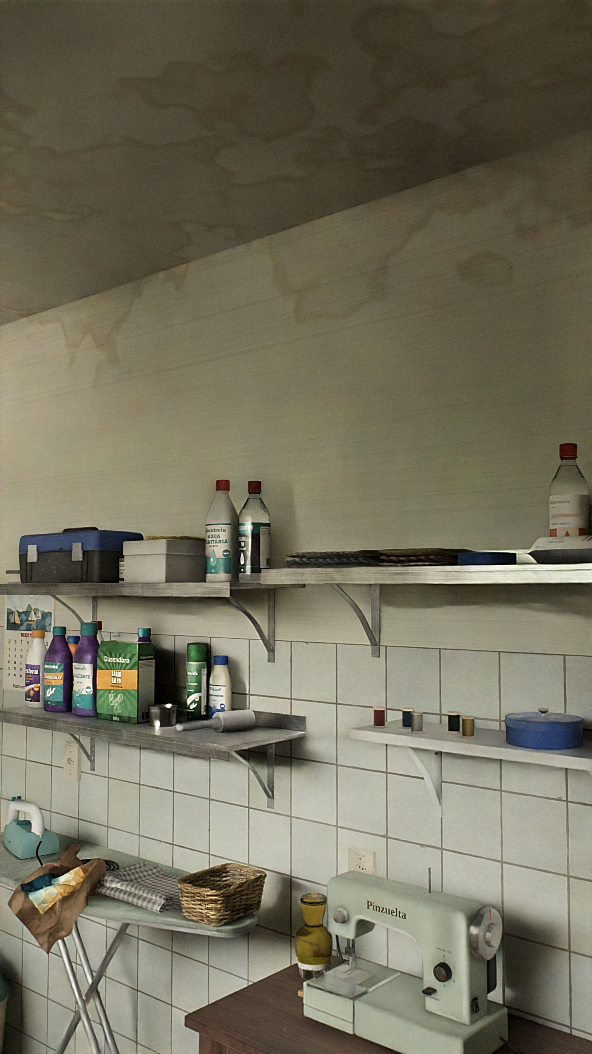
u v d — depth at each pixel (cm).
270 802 241.7
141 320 286.5
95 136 197.1
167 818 267.5
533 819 193.9
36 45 164.0
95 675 263.3
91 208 234.4
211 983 252.8
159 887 236.8
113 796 283.9
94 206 233.2
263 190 223.8
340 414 233.1
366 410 227.9
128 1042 274.0
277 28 159.0
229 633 255.0
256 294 254.5
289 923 235.8
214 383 263.7
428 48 164.9
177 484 272.0
